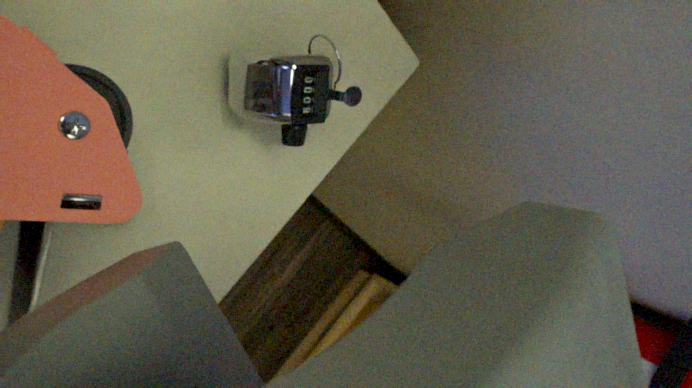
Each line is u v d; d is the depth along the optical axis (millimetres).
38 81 199
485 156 601
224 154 319
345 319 1637
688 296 607
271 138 334
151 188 300
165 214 309
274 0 308
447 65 483
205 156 313
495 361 73
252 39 308
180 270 153
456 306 86
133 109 282
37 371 108
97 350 122
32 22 246
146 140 291
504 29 394
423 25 450
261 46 295
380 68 366
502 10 377
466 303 86
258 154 332
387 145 760
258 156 332
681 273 567
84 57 262
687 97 346
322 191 1333
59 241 281
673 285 605
